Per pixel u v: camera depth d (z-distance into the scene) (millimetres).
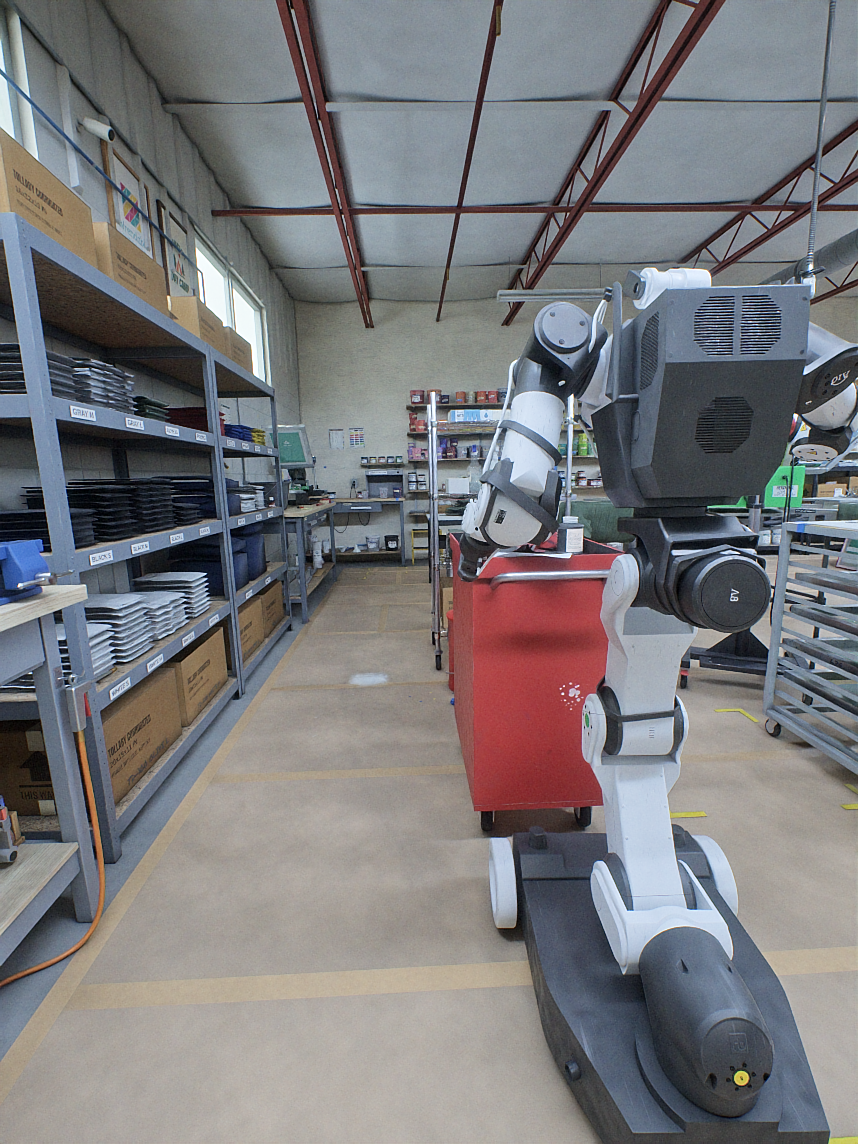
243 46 2619
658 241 4995
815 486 6526
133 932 1287
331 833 1636
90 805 1257
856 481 6573
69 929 1300
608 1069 820
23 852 1239
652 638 958
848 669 1792
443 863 1496
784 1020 885
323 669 3065
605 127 3236
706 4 2121
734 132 3411
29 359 1259
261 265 5117
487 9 2443
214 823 1697
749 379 701
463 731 1786
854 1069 950
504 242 4960
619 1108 768
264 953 1222
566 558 1385
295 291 6170
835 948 1194
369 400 6759
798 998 1083
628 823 1024
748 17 2532
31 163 1370
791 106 3154
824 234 4910
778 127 3377
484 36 2595
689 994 769
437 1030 1041
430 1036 1030
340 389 6722
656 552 810
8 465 1786
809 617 1963
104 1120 902
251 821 1703
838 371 797
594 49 2731
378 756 2086
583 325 789
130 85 2633
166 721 1945
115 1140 874
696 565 735
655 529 811
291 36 2232
